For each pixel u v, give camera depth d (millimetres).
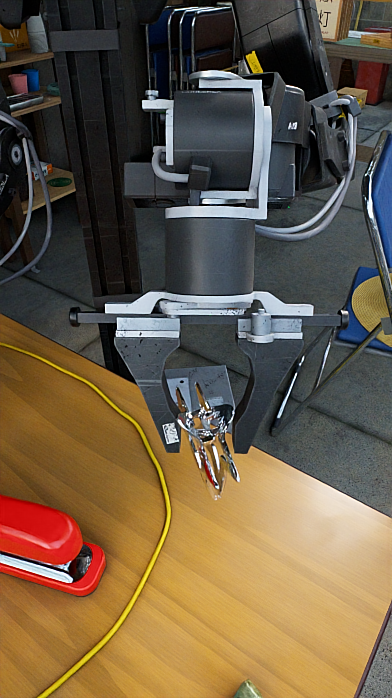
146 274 2142
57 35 420
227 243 276
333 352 1732
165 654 365
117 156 506
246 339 302
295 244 2346
